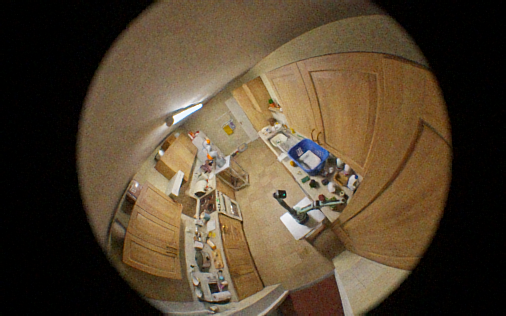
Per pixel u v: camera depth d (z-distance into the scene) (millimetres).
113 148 119
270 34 342
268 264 1310
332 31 262
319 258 1057
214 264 888
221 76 903
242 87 2126
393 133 91
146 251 293
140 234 369
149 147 844
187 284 418
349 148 542
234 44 314
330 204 679
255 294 633
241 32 225
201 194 2100
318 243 1265
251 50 534
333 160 1272
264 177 2907
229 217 1908
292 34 418
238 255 1245
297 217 917
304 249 1297
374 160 164
